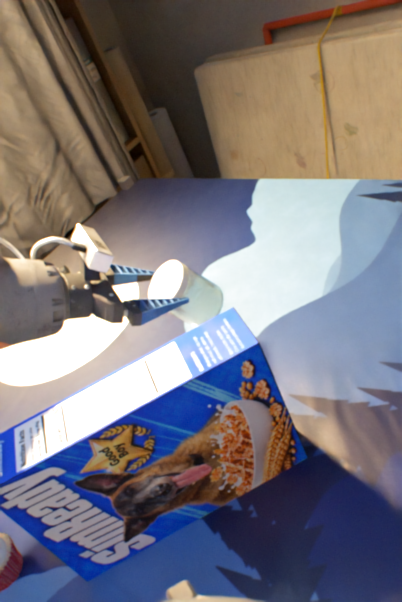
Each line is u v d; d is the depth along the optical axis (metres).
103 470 0.551
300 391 0.737
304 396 0.728
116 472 0.559
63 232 1.407
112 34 2.375
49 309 0.638
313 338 0.803
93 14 2.286
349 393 0.705
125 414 0.522
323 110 1.785
